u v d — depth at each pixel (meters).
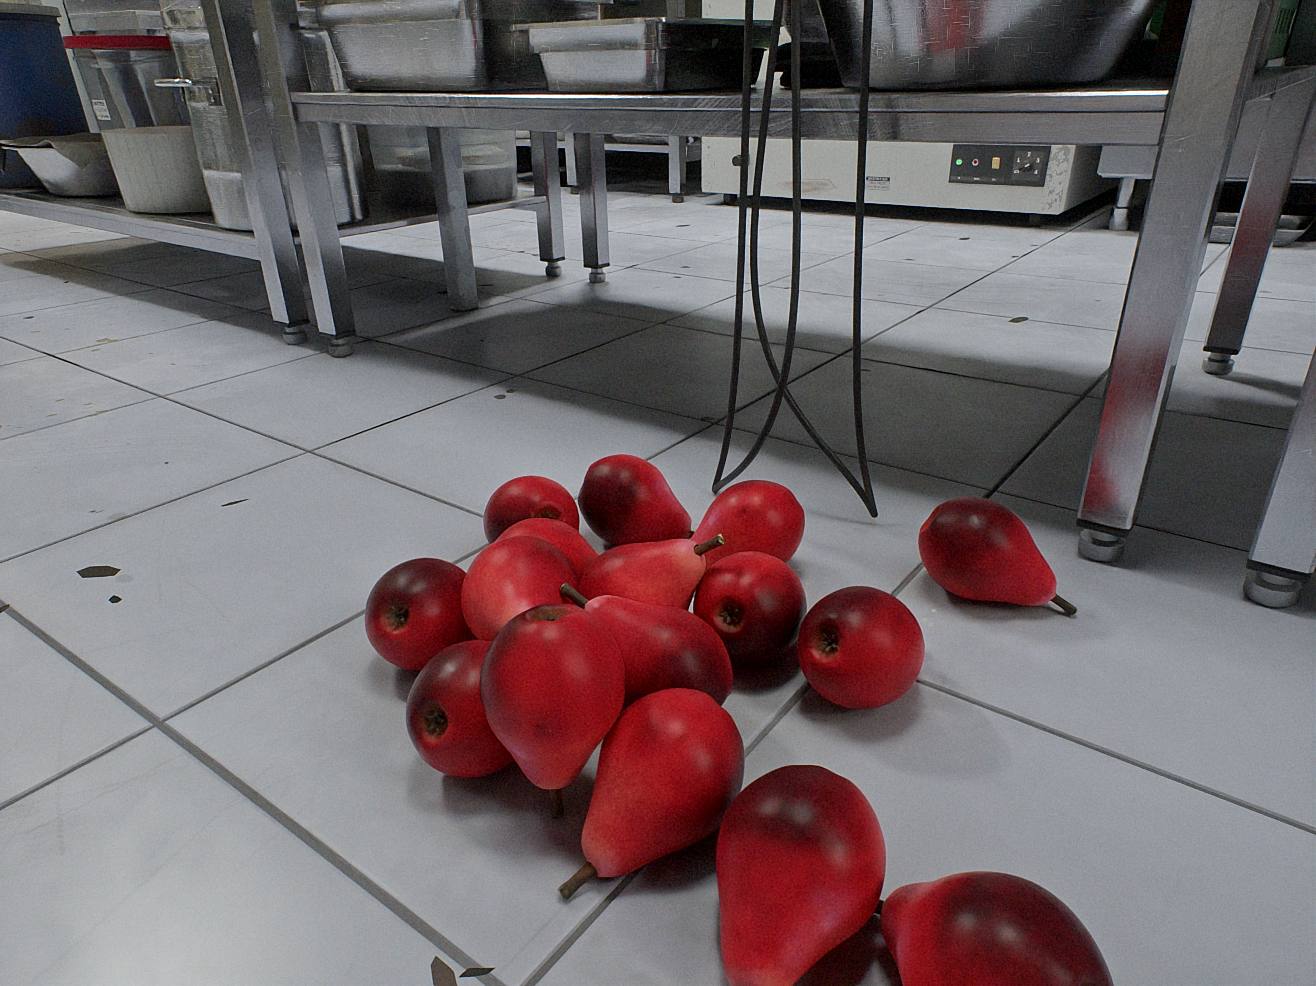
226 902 0.468
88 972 0.435
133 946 0.447
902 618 0.559
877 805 0.516
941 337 1.375
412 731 0.510
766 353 0.816
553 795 0.506
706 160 2.649
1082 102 0.642
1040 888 0.377
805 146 2.448
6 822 0.523
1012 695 0.603
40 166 1.780
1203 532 0.801
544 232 1.800
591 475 0.769
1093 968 0.347
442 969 0.429
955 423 1.051
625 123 0.887
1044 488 0.888
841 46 0.789
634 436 1.037
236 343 1.427
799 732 0.573
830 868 0.395
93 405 1.171
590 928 0.447
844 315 1.508
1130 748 0.556
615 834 0.456
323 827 0.511
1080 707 0.591
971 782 0.531
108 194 1.822
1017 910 0.358
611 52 0.889
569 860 0.485
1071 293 1.603
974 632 0.669
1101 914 0.450
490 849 0.493
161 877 0.484
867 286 1.696
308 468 0.973
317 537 0.828
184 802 0.532
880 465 0.947
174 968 0.435
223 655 0.664
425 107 1.046
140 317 1.587
